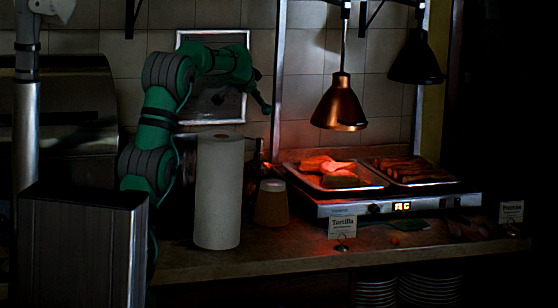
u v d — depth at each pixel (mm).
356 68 3244
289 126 3188
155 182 2020
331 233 2524
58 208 1714
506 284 2778
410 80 2909
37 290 1739
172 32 3013
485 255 2877
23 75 1847
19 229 1734
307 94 3195
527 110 4603
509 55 5131
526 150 4608
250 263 2418
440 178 2936
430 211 2871
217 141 2458
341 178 2838
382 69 3277
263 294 2475
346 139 3265
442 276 2865
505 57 5165
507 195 4748
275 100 3033
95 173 2462
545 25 4480
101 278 1711
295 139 3201
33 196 1722
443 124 3385
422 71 2914
